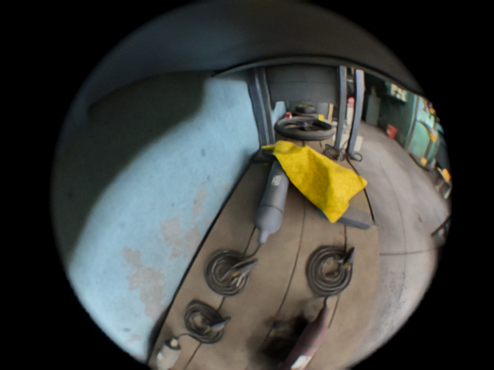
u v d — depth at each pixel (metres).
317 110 1.362
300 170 0.394
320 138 0.721
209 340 0.131
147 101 0.138
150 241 0.208
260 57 0.140
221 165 0.441
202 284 0.267
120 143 0.120
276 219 0.301
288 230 0.342
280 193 0.351
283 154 0.395
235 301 0.226
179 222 0.295
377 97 1.126
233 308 0.212
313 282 0.221
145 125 0.159
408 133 0.574
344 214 0.268
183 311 0.201
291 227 0.346
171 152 0.242
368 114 1.552
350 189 0.368
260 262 0.294
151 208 0.213
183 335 0.128
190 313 0.198
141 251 0.181
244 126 0.545
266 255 0.305
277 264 0.280
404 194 0.445
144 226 0.195
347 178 0.367
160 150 0.212
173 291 0.254
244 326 0.171
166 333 0.124
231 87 0.376
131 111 0.116
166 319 0.168
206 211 0.401
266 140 0.709
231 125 0.446
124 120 0.110
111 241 0.113
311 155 0.403
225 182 0.484
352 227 0.284
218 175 0.435
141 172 0.180
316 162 0.386
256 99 0.521
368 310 0.091
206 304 0.222
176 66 0.084
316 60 0.118
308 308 0.176
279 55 0.129
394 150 0.848
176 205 0.282
